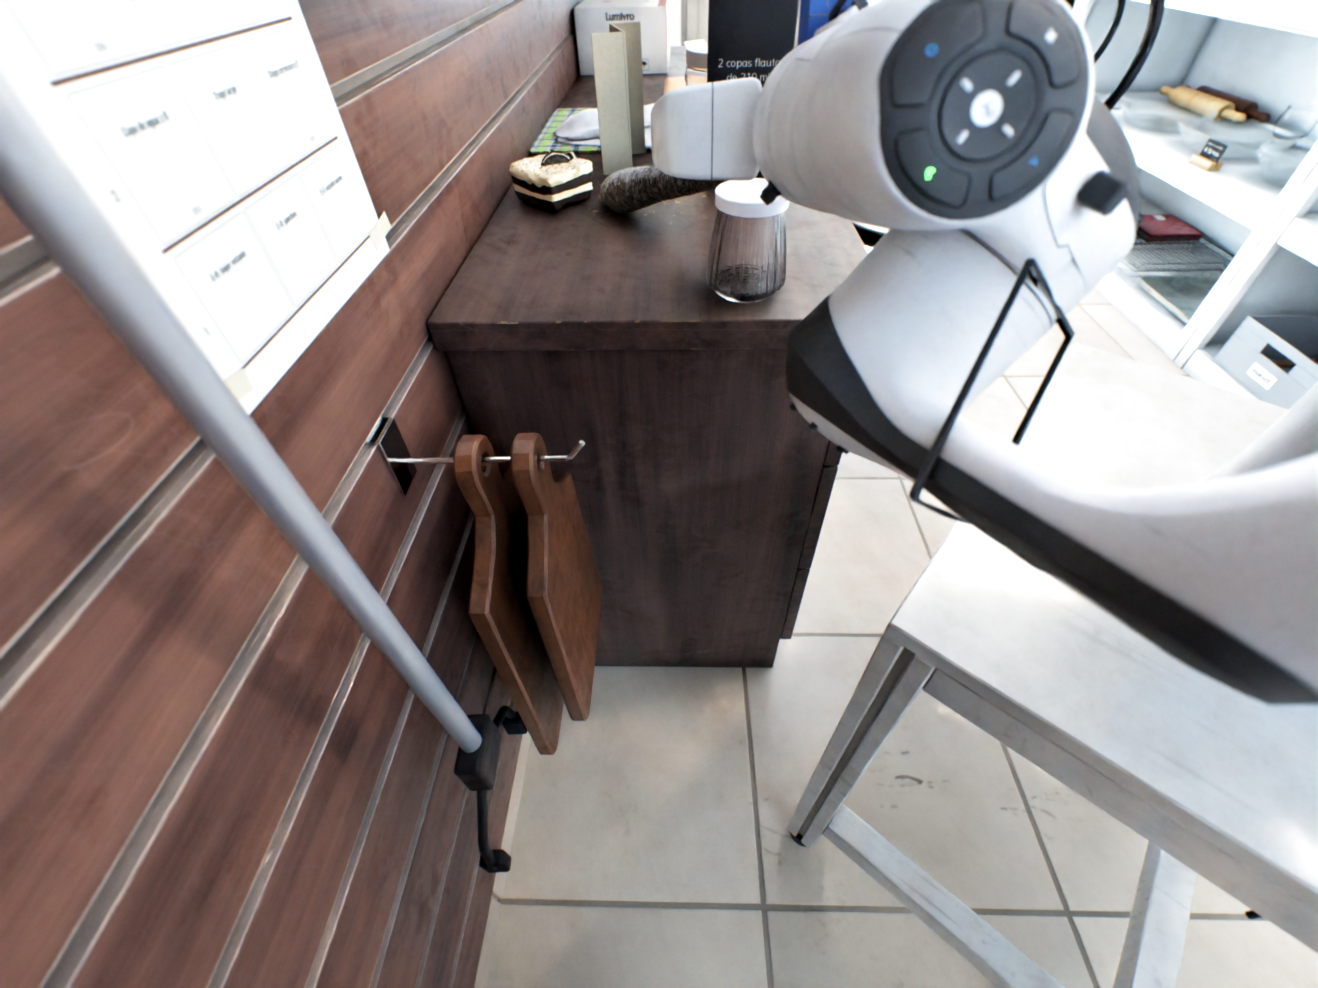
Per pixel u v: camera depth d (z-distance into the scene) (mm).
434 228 522
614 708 937
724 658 960
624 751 889
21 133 140
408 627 472
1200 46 2051
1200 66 2055
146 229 239
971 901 746
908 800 832
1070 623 396
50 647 204
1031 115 190
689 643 926
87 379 217
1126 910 736
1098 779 348
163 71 247
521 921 741
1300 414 363
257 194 302
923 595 414
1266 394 1353
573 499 569
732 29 606
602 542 741
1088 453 517
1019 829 803
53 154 147
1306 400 363
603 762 878
